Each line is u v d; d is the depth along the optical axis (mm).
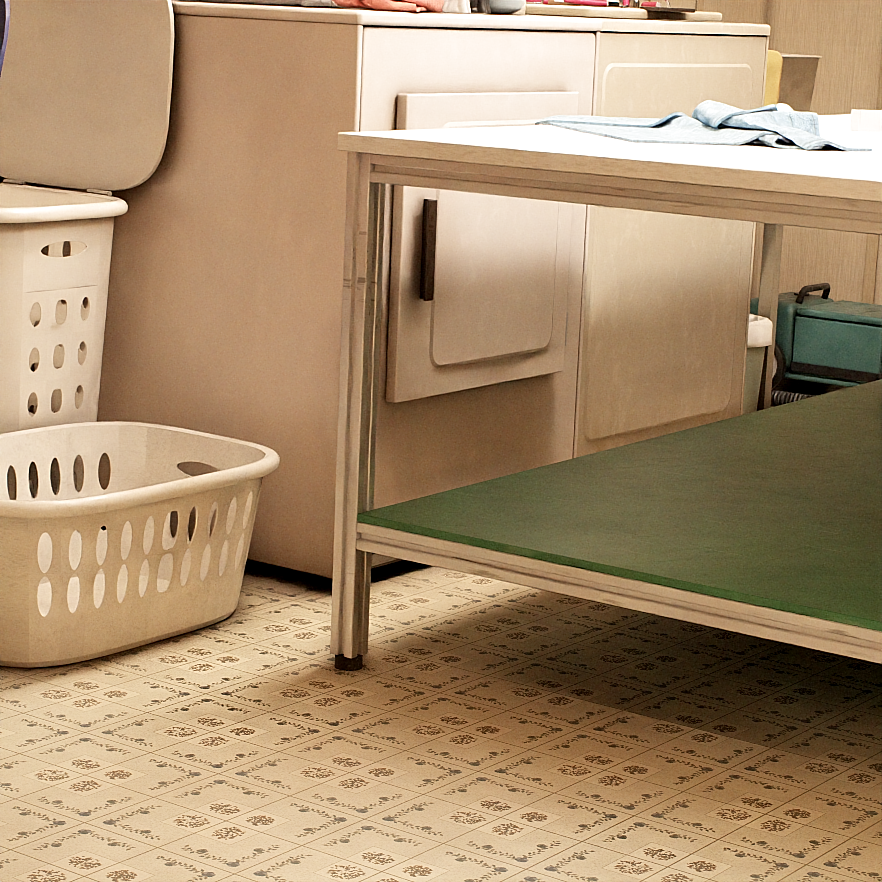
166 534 3641
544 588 3018
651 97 4305
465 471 3872
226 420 3730
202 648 3317
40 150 3854
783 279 6292
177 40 3685
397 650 3350
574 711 3099
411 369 3663
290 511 3673
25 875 2449
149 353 3813
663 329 4470
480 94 3703
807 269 6244
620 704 3139
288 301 3618
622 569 2943
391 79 3547
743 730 3050
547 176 2930
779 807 2761
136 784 2742
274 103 3582
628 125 3492
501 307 3838
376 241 3135
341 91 3499
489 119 3734
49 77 3830
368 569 3230
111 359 3868
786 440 3871
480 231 3755
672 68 4351
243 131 3627
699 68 4432
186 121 3696
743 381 4776
